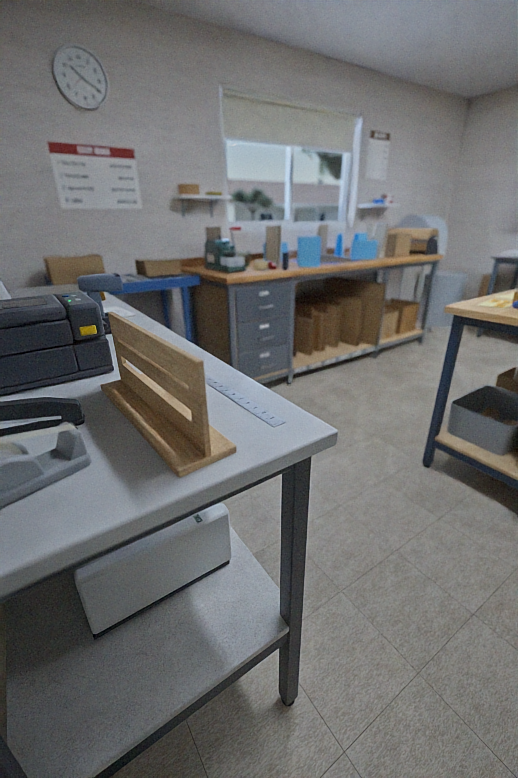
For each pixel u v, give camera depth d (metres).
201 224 2.787
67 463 0.501
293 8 2.230
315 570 1.341
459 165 4.199
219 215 2.842
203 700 0.723
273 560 1.385
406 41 2.672
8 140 2.018
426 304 3.593
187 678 0.722
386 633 1.131
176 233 2.704
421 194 4.063
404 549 1.419
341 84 3.044
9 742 0.638
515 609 1.193
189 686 0.710
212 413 0.667
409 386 2.811
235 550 1.004
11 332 0.718
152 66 2.271
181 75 2.375
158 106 2.362
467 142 4.074
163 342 0.532
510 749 0.878
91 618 0.763
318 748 0.887
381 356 3.447
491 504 1.633
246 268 2.661
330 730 0.918
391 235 3.170
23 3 1.872
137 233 2.554
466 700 0.970
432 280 3.482
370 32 2.533
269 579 0.920
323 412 2.455
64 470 0.497
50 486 0.488
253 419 0.644
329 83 2.980
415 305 3.546
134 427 0.627
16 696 0.700
